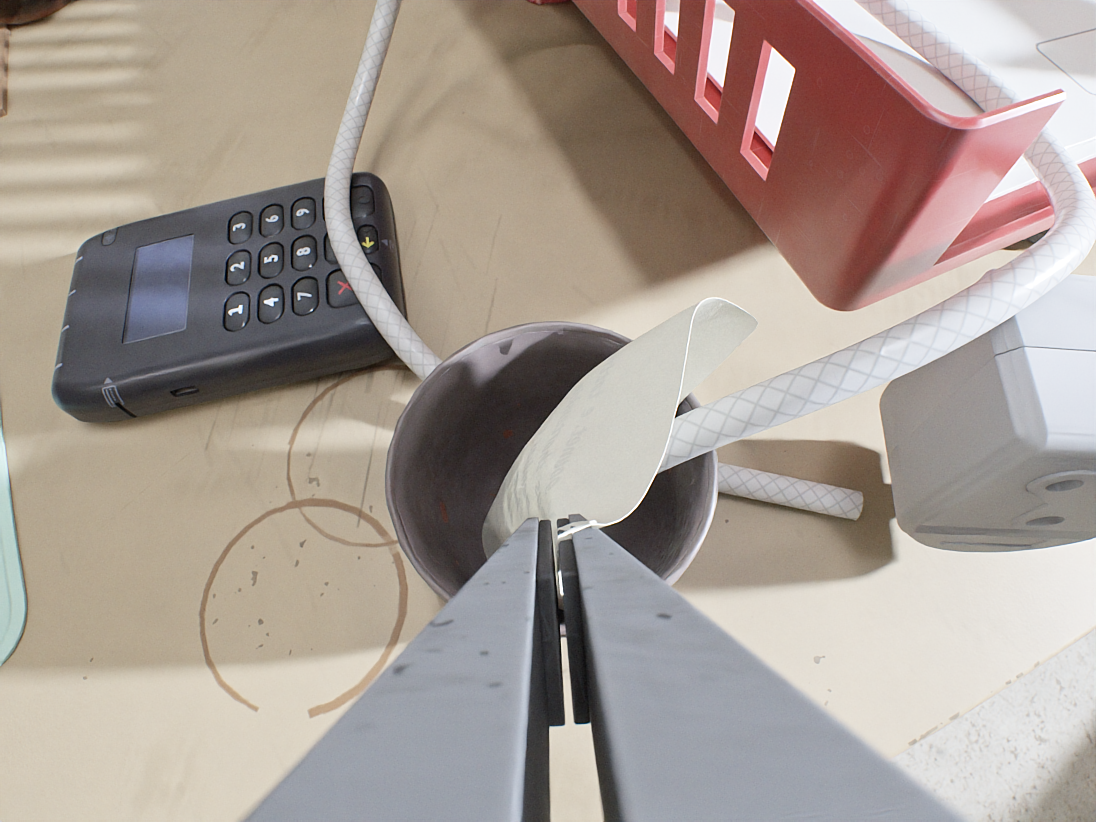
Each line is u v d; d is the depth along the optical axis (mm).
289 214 241
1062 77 188
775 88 188
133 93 323
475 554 181
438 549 156
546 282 249
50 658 192
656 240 256
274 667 189
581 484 109
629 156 278
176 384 214
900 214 121
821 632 186
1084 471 119
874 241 131
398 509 138
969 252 154
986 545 172
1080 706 801
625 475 104
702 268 249
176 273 232
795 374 124
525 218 265
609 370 135
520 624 53
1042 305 124
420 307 247
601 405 126
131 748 180
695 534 133
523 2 338
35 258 272
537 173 276
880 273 140
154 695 186
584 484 108
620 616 53
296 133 298
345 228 221
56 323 254
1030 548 172
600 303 243
